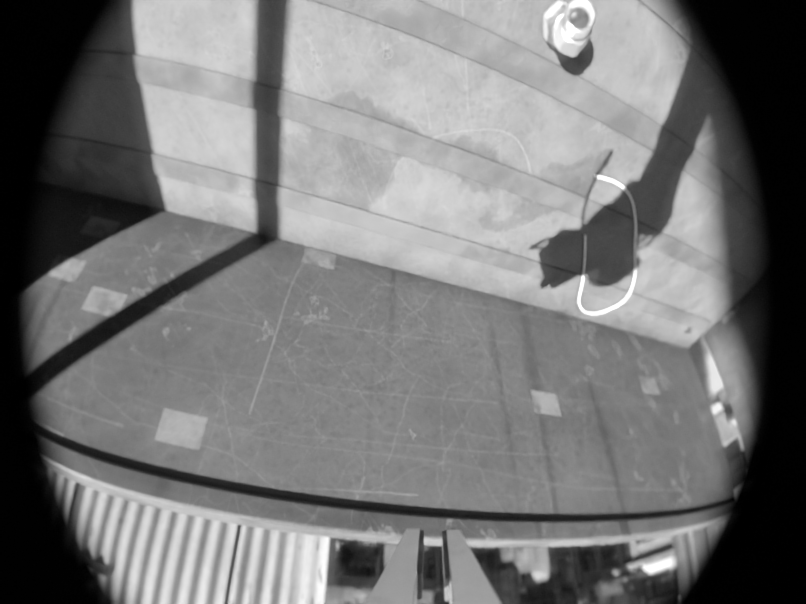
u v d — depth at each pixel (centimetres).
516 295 58.2
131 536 122.4
